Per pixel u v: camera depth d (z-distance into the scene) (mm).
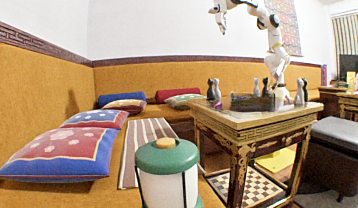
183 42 2041
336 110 2088
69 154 364
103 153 429
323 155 653
